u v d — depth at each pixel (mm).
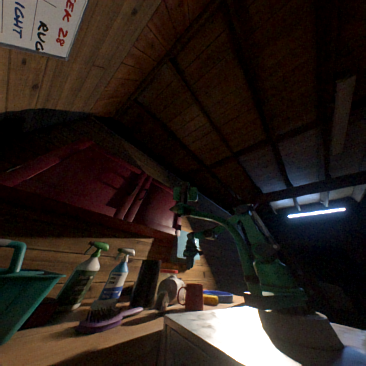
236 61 1284
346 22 1052
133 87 1275
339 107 1293
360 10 1001
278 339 246
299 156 2258
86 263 502
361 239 3718
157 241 981
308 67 1291
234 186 3170
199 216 341
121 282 562
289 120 1743
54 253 546
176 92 1541
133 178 839
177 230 904
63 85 595
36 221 552
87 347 239
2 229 477
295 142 2025
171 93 1553
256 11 1032
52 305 333
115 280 551
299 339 233
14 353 212
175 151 2324
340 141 1613
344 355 209
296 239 4580
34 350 222
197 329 264
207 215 349
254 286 255
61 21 363
